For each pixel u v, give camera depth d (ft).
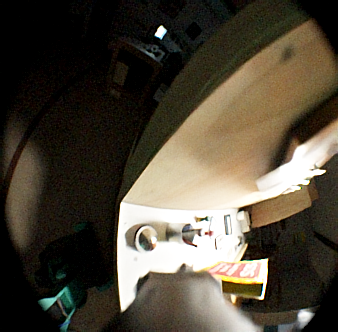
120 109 4.365
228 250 1.806
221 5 1.971
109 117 3.748
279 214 2.275
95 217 2.213
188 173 0.356
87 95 2.955
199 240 1.349
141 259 0.727
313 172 0.245
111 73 3.085
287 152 0.214
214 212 1.923
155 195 0.603
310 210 2.904
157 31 3.715
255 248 7.785
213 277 0.262
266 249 5.935
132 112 4.929
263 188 0.404
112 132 3.690
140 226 0.864
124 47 2.325
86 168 2.461
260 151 0.254
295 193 1.899
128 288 0.492
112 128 3.739
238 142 0.223
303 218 4.055
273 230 6.803
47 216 0.856
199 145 0.232
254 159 0.295
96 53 3.694
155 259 0.819
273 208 2.562
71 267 0.480
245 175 0.417
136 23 3.720
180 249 1.073
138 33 4.575
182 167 0.317
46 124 1.188
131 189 0.499
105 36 3.835
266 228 7.620
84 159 2.470
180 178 0.390
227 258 1.673
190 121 0.174
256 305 2.324
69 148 2.041
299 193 1.747
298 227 4.281
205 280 0.232
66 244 0.949
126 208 0.851
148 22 3.924
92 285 0.941
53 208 1.123
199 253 1.241
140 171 0.368
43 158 1.074
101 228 2.226
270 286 3.029
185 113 0.180
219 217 2.000
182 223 0.960
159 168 0.315
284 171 0.229
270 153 0.264
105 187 2.836
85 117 2.771
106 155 3.217
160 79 8.944
